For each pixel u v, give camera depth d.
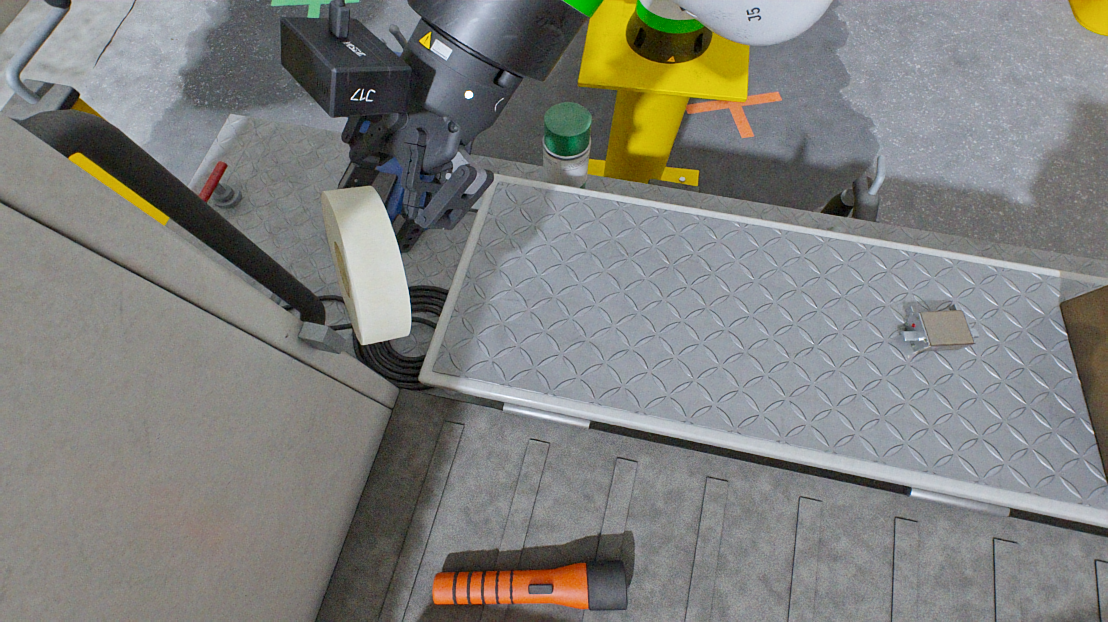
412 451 0.668
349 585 0.616
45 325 0.225
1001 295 0.686
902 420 0.632
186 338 0.306
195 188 1.022
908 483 0.615
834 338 0.669
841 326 0.674
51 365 0.232
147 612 0.330
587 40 1.081
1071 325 0.660
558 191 0.751
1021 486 0.604
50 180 0.213
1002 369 0.652
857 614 0.598
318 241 0.978
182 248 0.287
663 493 0.646
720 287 0.696
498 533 0.633
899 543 0.620
